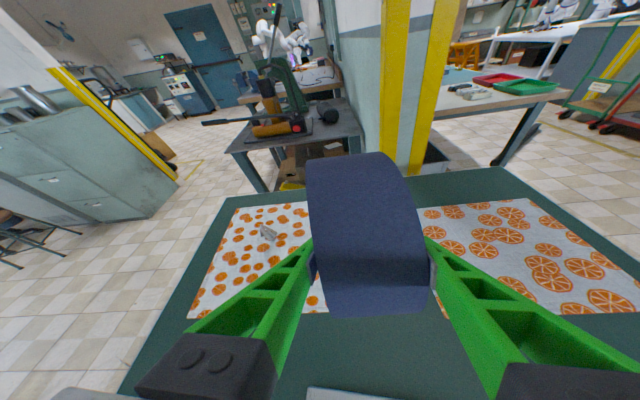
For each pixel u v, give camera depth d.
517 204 0.440
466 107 0.938
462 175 0.548
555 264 0.332
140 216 1.856
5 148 1.266
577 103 2.032
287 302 0.059
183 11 3.900
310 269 0.081
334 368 0.273
